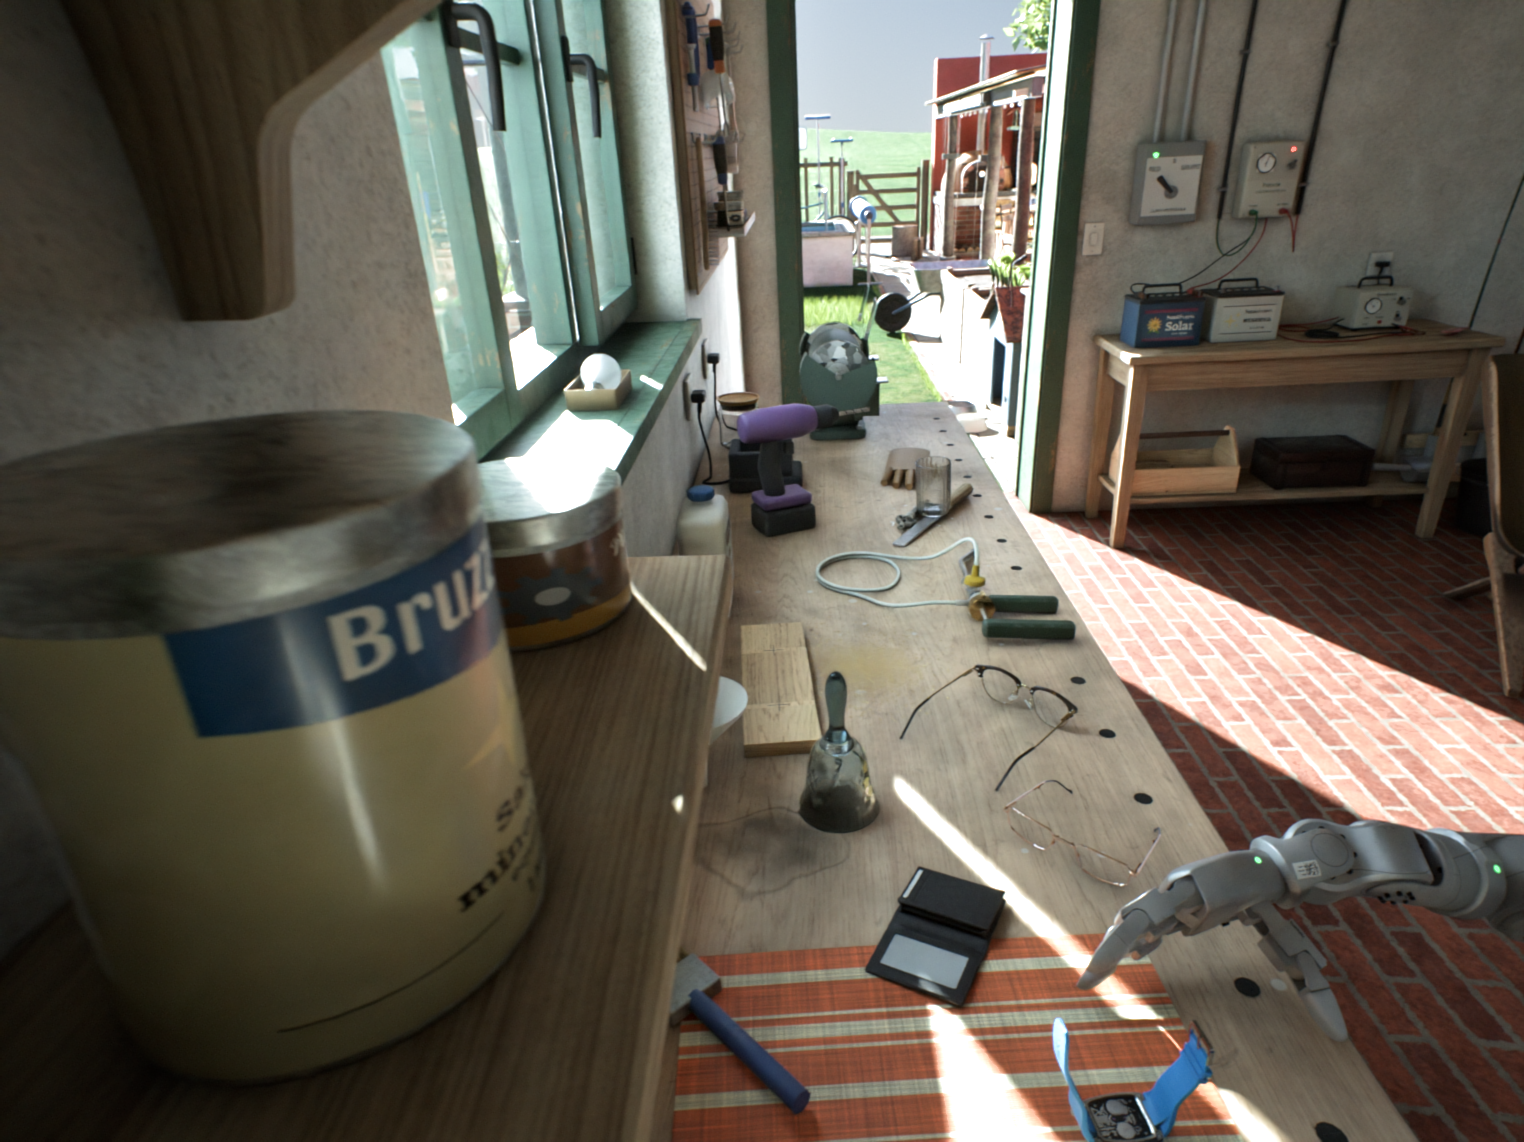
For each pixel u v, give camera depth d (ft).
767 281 12.471
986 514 5.818
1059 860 2.995
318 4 1.106
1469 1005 5.935
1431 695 9.038
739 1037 2.356
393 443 0.841
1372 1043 5.686
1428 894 2.427
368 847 0.765
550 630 1.496
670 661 1.456
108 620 0.631
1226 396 13.106
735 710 3.317
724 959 2.667
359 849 0.761
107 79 1.143
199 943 0.751
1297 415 13.217
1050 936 2.707
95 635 0.640
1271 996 2.515
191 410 1.260
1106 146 11.826
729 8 11.230
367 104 1.809
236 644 0.663
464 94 3.223
